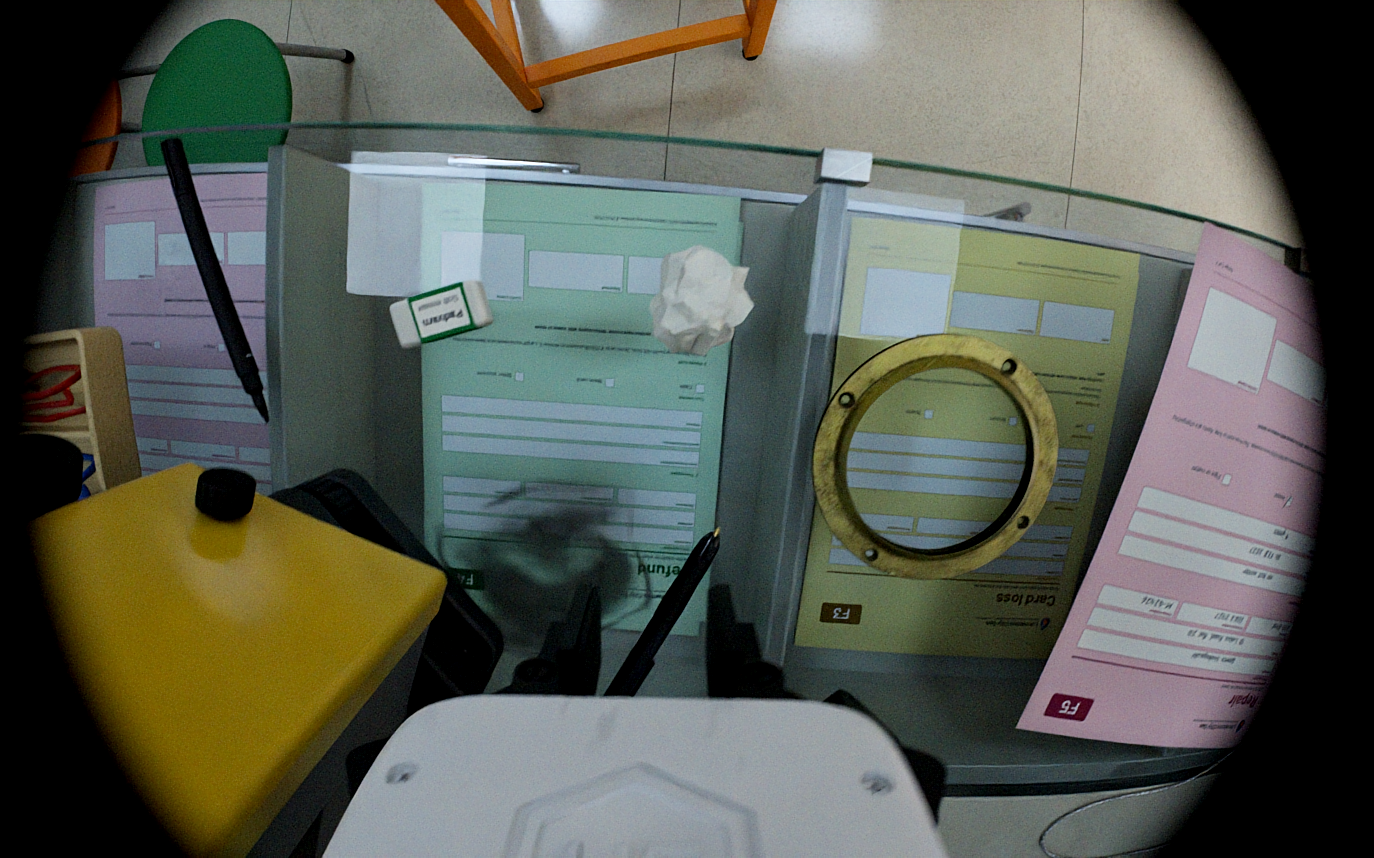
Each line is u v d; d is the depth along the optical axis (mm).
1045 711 309
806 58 1023
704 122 1052
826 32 1013
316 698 132
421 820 83
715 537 285
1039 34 995
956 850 331
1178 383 271
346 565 187
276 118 807
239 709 119
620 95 1047
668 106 1048
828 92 1034
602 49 909
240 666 130
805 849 79
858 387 275
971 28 1000
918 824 85
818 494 285
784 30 1015
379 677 163
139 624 125
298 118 1066
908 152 1049
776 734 104
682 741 102
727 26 897
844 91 1033
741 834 82
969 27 999
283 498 239
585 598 176
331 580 176
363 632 161
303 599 163
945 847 330
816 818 85
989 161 1046
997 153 1043
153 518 164
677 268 242
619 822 85
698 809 86
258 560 169
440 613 292
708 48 1026
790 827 83
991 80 1017
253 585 158
